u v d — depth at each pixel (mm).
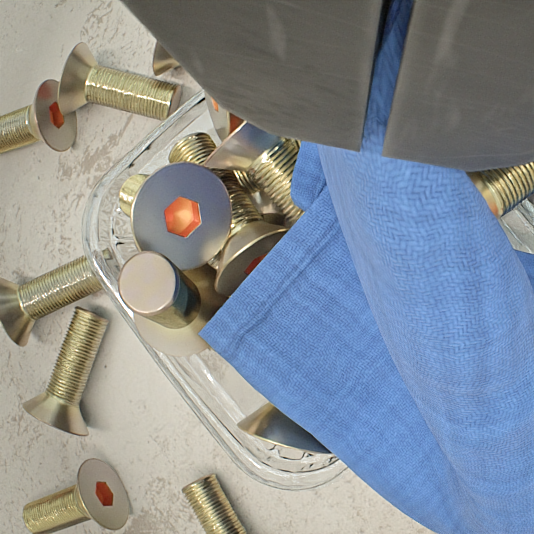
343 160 91
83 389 257
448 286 96
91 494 243
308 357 192
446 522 193
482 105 63
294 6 51
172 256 192
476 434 128
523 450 137
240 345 186
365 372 198
